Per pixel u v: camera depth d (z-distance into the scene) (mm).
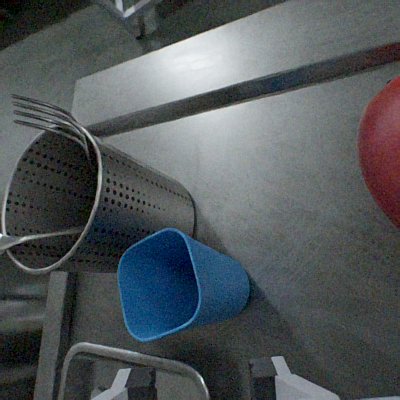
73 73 2033
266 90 344
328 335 271
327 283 280
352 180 288
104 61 1912
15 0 2612
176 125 396
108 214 255
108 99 443
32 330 620
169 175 385
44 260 294
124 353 326
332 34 310
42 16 2358
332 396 119
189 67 386
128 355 323
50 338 402
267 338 294
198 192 361
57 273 420
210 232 343
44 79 2173
